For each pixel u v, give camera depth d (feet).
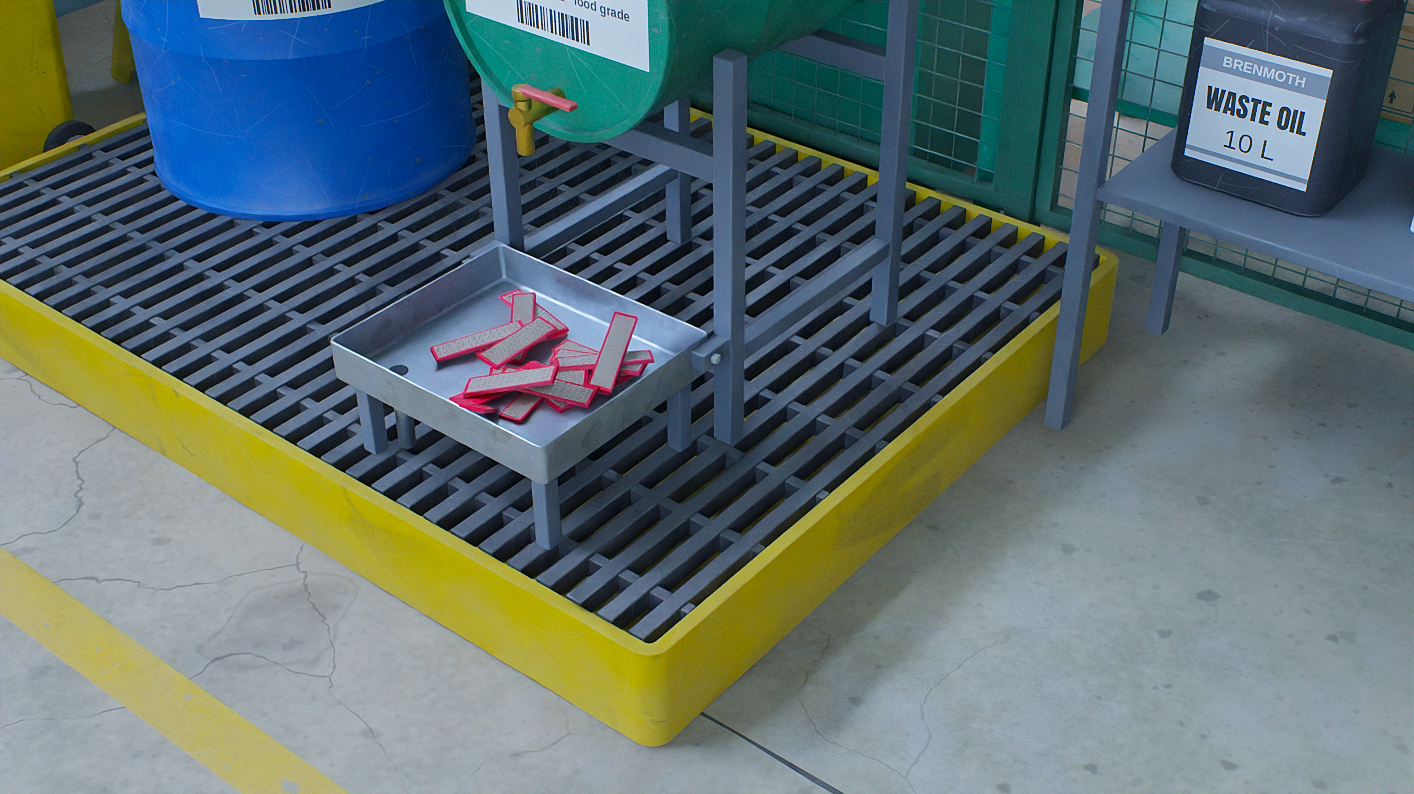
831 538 7.241
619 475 7.343
